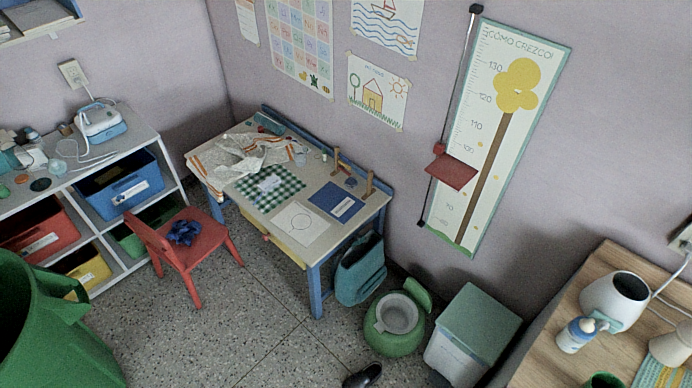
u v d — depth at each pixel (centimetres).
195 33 204.3
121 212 189.1
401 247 196.6
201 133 241.0
